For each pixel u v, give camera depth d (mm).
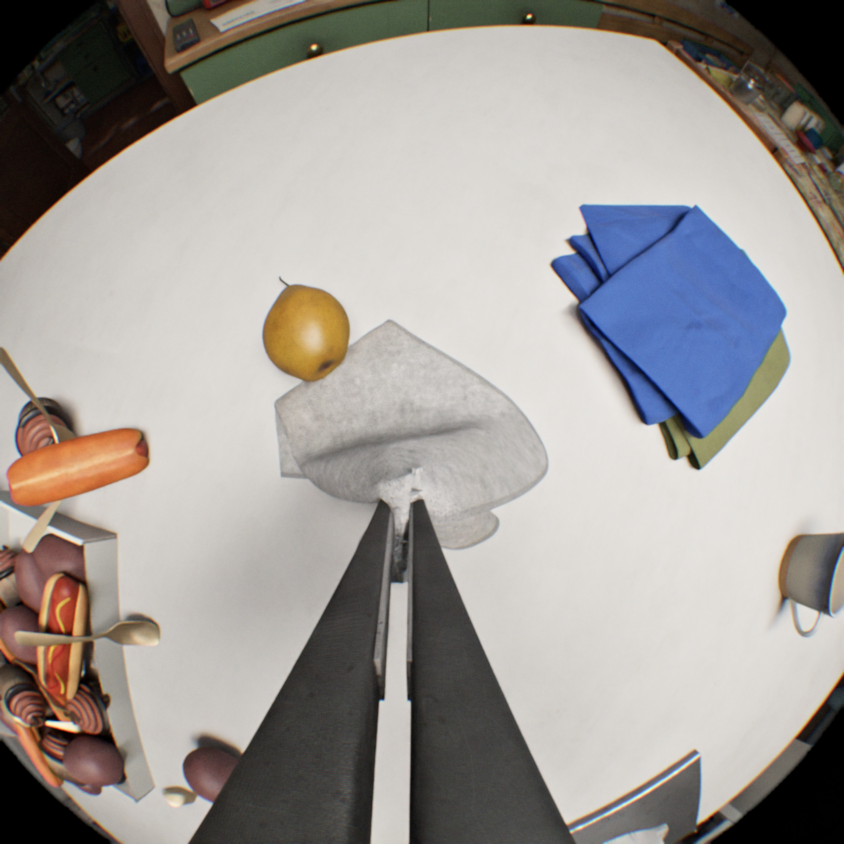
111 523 268
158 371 288
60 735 160
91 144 1459
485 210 306
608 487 270
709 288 260
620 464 272
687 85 358
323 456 244
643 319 253
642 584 257
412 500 119
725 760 213
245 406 282
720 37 669
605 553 262
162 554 265
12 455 277
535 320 290
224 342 290
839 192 522
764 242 308
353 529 268
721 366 243
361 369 272
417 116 327
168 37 383
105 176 330
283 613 258
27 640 151
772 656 235
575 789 225
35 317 302
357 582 82
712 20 577
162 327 294
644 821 193
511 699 245
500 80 339
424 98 332
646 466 272
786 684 225
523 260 298
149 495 272
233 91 345
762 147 342
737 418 255
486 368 284
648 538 263
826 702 819
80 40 756
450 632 67
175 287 299
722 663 240
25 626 178
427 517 111
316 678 56
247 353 288
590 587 259
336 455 211
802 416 275
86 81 1190
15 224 763
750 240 307
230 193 314
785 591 237
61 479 217
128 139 1432
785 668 230
